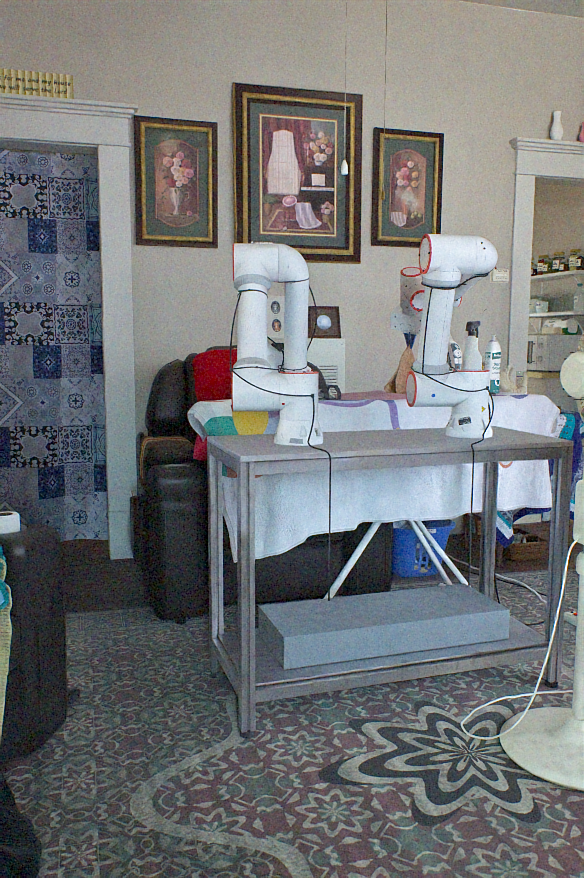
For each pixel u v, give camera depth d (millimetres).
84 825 1724
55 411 3895
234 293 3849
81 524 4044
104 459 3987
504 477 2909
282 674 2169
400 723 2188
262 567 2936
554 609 2373
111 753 2024
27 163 3709
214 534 2407
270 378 2197
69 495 4004
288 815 1763
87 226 3821
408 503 2740
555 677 2417
